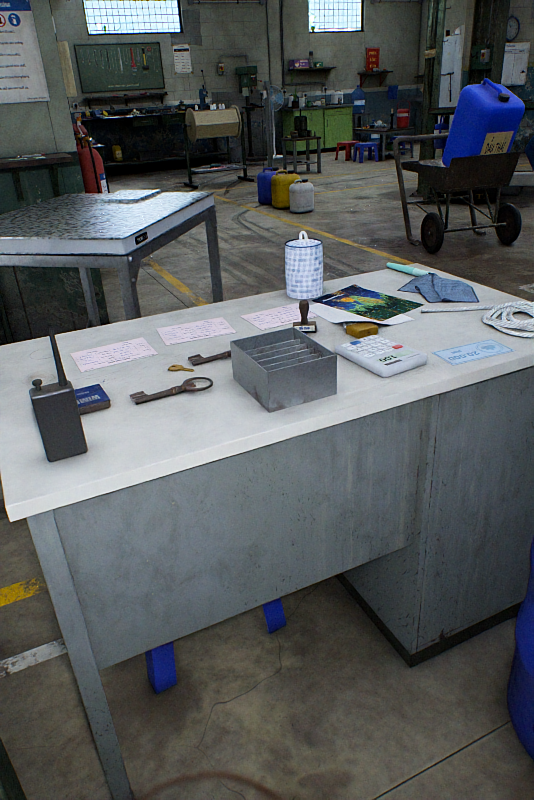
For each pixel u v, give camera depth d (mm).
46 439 812
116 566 910
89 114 9815
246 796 1142
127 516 881
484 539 1271
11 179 2992
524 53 8969
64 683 1384
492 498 1223
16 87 2844
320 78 11340
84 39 9464
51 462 832
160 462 819
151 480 874
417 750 1202
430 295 1372
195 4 9936
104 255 1983
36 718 1310
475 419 1099
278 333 1042
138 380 1054
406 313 1280
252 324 1272
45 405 792
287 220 5958
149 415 938
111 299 3968
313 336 1193
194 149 10871
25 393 1032
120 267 1978
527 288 3705
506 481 1220
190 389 989
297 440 964
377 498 1104
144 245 2079
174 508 913
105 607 933
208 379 1022
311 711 1289
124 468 809
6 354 1196
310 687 1341
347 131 11488
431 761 1182
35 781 1189
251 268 4458
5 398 1019
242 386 1007
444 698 1299
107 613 939
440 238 4381
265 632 1482
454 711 1272
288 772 1178
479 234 4951
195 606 1015
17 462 837
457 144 4347
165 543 933
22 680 1398
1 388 1056
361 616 1510
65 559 843
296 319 1282
